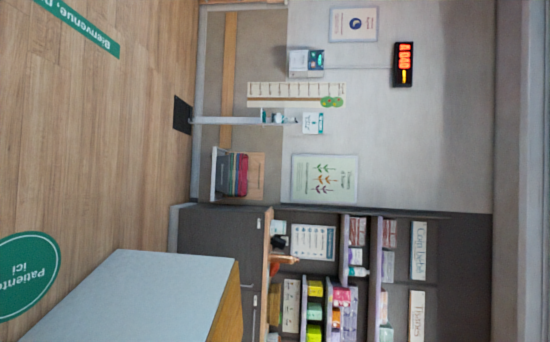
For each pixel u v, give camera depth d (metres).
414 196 2.191
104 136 1.325
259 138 2.370
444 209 2.159
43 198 1.017
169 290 1.162
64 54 1.083
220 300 1.126
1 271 0.880
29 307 0.979
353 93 2.281
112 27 1.351
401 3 2.258
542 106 1.683
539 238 1.659
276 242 2.026
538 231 1.661
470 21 2.184
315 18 2.345
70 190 1.138
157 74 1.795
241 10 2.432
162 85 1.867
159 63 1.815
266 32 2.396
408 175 2.202
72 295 1.138
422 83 2.214
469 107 2.162
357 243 2.017
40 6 0.976
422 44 2.225
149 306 1.080
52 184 1.052
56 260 1.083
